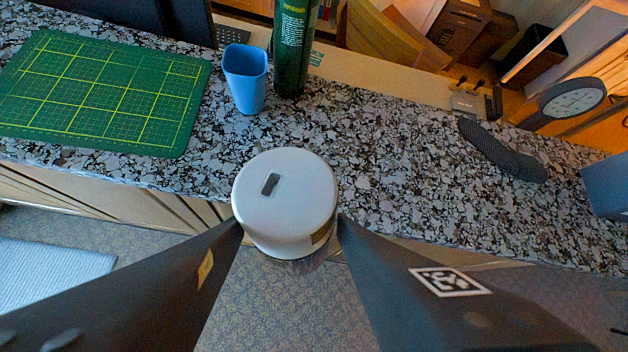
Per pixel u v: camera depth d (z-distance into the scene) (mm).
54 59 415
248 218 120
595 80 917
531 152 539
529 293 1564
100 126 383
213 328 1191
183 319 64
